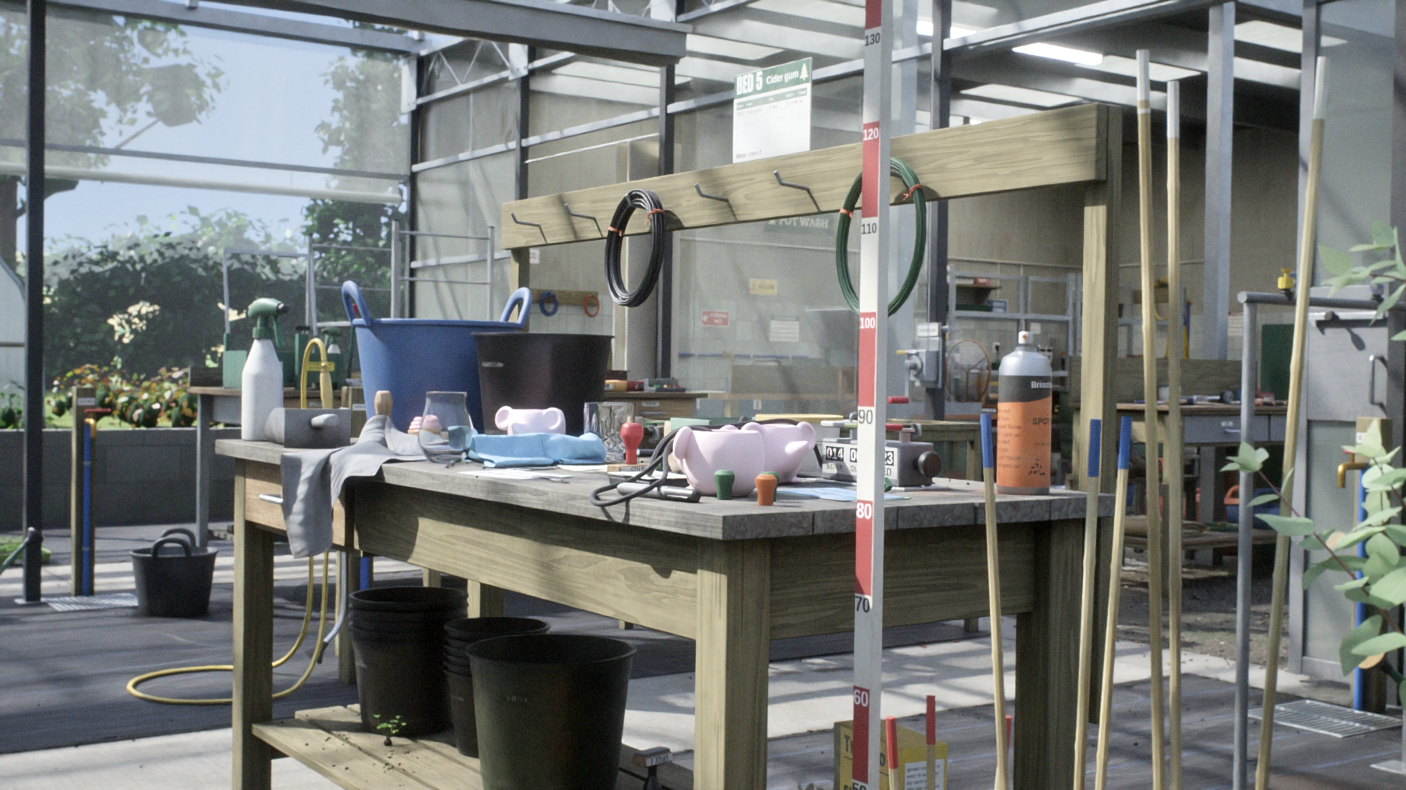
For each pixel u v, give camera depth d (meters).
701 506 1.718
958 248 13.314
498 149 9.370
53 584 6.709
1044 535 1.963
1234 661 5.324
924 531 1.864
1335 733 4.243
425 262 10.219
